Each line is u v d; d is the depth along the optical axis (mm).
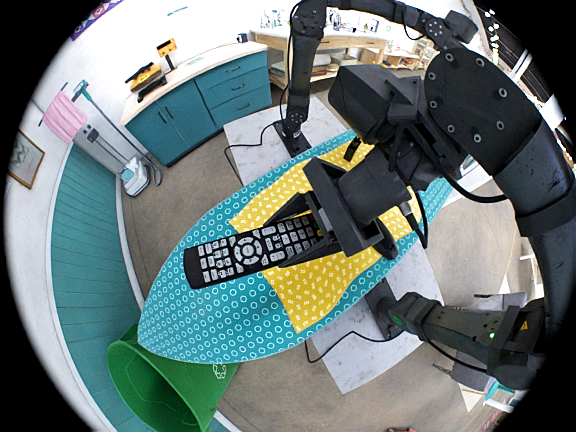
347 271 339
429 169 97
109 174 1261
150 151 1142
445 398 649
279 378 940
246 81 1205
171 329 292
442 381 768
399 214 376
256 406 833
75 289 408
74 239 548
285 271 340
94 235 802
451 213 1333
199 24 714
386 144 122
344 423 741
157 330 287
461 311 139
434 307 194
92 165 943
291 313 314
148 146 1088
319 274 338
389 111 84
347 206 145
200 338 291
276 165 495
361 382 304
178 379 364
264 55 1037
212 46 1039
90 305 484
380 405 788
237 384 906
